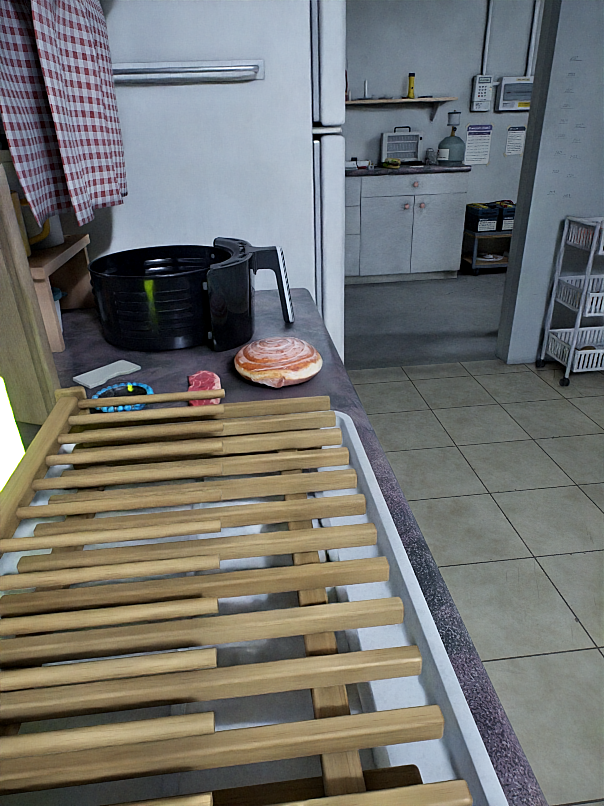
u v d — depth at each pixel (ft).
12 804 0.916
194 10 3.215
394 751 0.972
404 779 0.845
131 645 1.002
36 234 2.952
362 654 0.947
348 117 14.407
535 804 0.906
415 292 14.114
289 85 3.438
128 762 0.801
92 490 1.484
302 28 3.311
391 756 0.965
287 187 3.707
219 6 3.219
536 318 9.489
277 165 3.638
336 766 0.827
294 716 1.036
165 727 0.786
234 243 3.092
